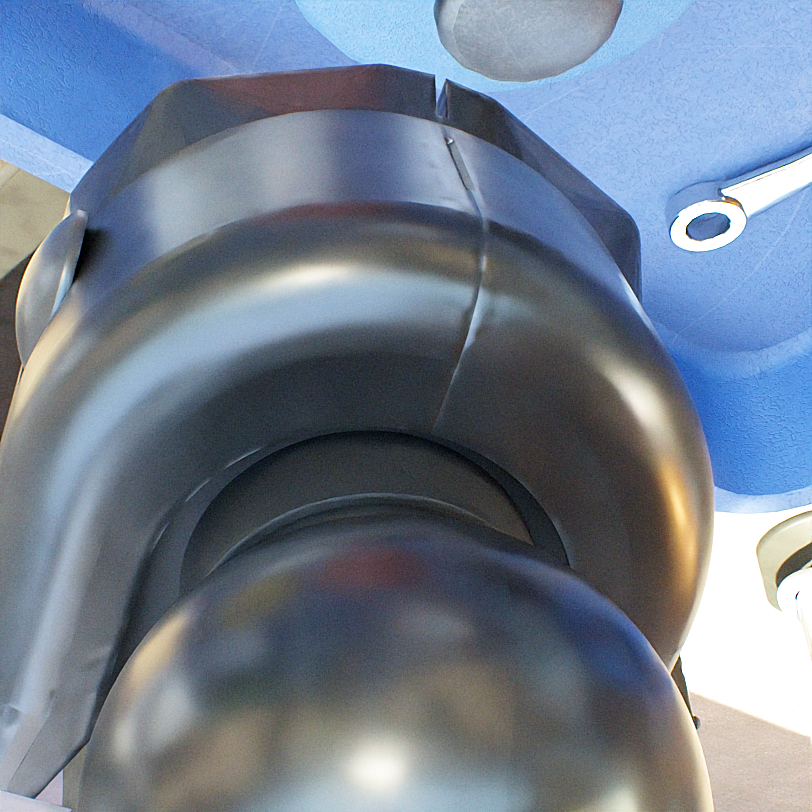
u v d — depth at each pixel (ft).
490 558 0.287
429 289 0.346
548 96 1.501
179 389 0.346
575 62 1.234
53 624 0.368
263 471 0.358
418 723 0.258
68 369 0.355
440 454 0.361
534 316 0.351
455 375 0.350
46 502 0.358
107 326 0.352
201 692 0.271
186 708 0.271
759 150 1.589
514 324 0.350
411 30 1.319
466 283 0.348
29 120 1.241
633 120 1.538
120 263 0.371
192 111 0.426
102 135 1.296
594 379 0.357
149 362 0.346
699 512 0.380
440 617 0.271
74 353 0.356
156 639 0.292
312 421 0.352
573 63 1.234
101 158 0.444
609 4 1.190
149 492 0.355
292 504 0.340
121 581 0.364
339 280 0.344
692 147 1.577
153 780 0.269
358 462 0.350
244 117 0.419
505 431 0.357
